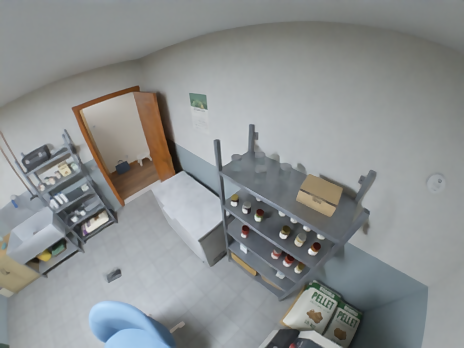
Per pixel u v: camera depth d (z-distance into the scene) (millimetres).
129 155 3904
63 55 520
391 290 867
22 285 1046
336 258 1209
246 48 907
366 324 999
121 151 3680
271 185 992
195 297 1690
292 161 1119
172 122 2144
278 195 923
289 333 728
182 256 2149
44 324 849
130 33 626
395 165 630
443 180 431
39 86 1008
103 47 724
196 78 1378
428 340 304
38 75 614
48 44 304
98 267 1814
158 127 1998
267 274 1520
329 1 325
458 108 299
